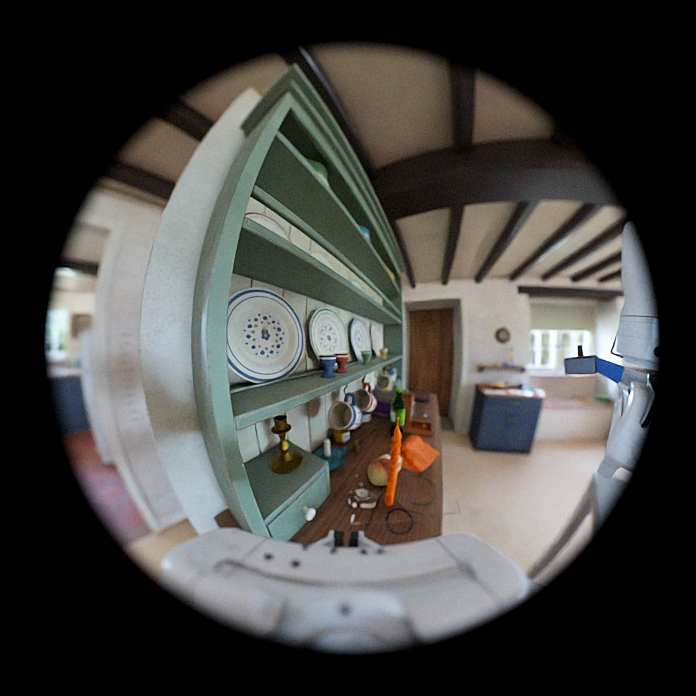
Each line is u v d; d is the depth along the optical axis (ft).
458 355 6.639
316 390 0.959
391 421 1.924
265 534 0.475
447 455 4.401
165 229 0.474
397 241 3.391
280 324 1.261
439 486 1.036
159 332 0.542
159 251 0.479
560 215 1.382
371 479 1.113
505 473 2.937
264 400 0.706
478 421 4.504
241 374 0.863
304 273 1.015
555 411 3.466
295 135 0.752
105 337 1.023
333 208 1.178
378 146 1.336
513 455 3.508
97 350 0.903
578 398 3.128
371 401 1.660
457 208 2.075
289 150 0.592
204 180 0.563
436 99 0.595
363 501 0.972
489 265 3.804
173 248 0.543
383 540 0.636
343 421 1.521
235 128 0.551
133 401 1.383
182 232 0.564
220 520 0.606
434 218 2.717
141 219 1.182
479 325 5.345
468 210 2.261
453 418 6.539
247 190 0.443
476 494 2.612
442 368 7.454
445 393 7.352
